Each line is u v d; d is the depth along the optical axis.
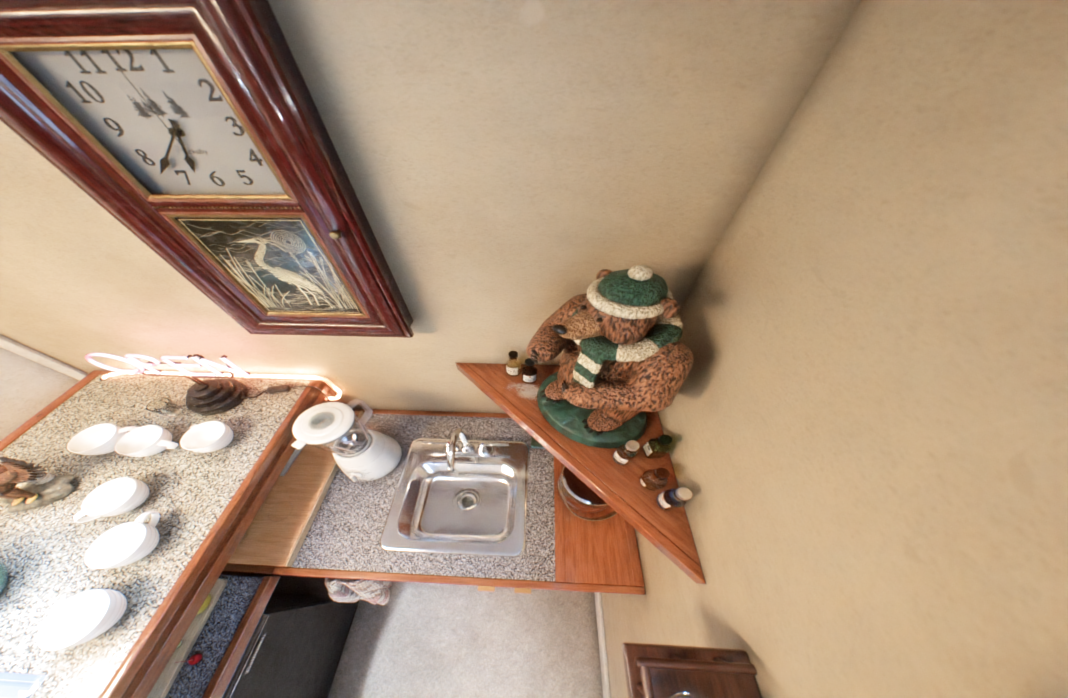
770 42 0.356
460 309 0.750
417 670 1.245
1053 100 0.201
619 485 0.687
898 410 0.279
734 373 0.510
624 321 0.474
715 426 0.557
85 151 0.438
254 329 0.747
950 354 0.246
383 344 0.886
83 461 0.856
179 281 0.714
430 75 0.393
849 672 0.312
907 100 0.282
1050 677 0.193
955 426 0.241
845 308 0.331
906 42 0.285
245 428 0.921
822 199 0.363
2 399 1.028
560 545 0.921
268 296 0.675
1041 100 0.206
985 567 0.223
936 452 0.252
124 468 0.841
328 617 1.163
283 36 0.368
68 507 0.774
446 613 1.365
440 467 1.144
